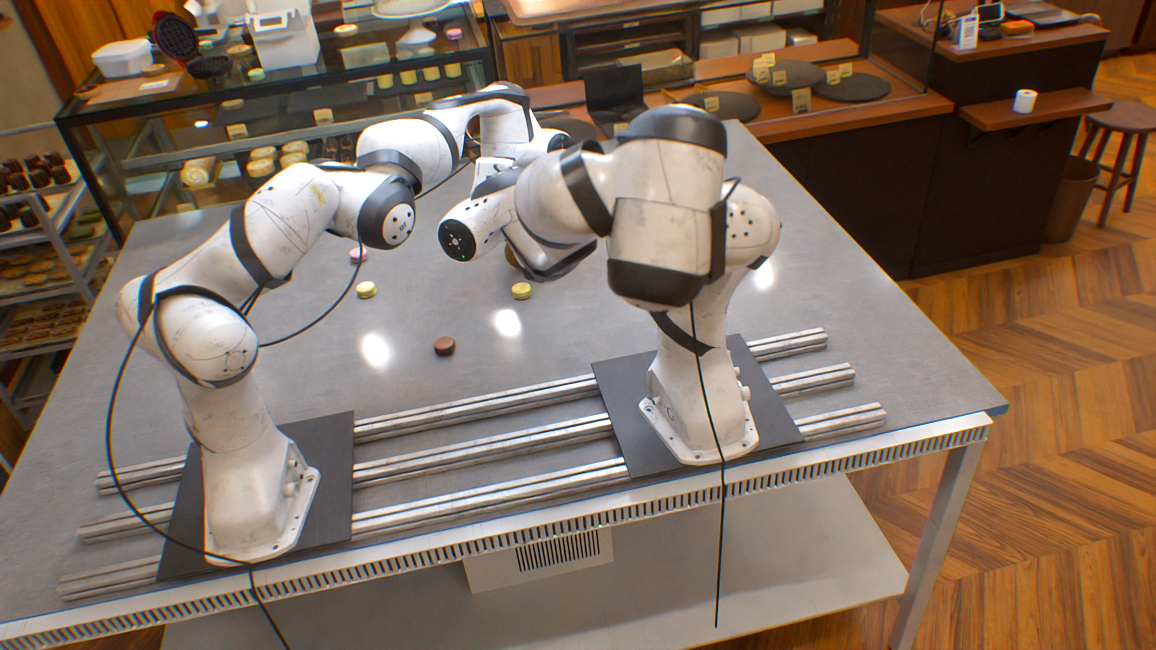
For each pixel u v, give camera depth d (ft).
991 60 8.371
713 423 4.011
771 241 3.646
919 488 7.429
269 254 3.539
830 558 6.041
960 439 4.325
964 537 6.955
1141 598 6.330
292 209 3.590
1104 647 6.038
